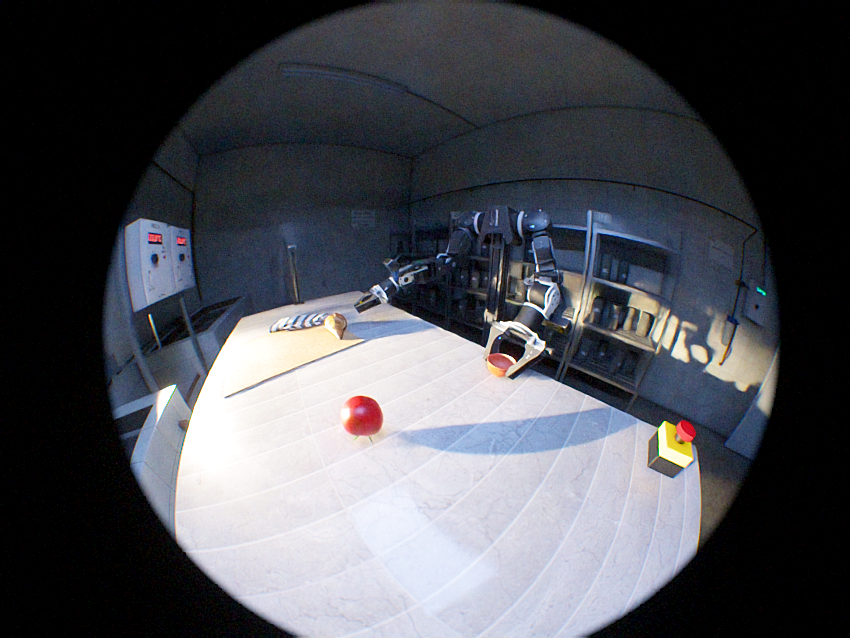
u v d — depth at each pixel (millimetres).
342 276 2807
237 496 102
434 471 213
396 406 322
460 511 162
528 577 76
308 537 101
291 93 532
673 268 830
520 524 138
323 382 361
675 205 615
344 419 223
